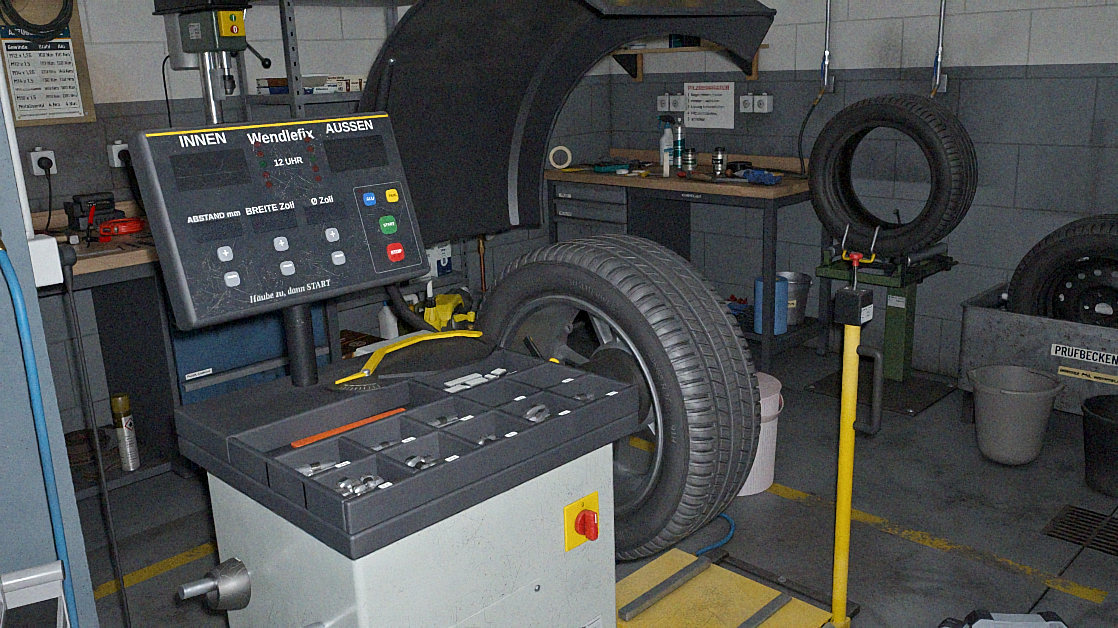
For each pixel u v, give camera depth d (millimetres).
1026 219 3676
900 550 2660
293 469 1229
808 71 4201
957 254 3899
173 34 3238
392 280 1550
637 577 2410
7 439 1484
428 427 1355
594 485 1534
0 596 1171
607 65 4999
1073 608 2357
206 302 1332
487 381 1622
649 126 4908
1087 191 3501
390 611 1266
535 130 2309
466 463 1254
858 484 3071
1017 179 3668
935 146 3396
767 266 3907
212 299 1338
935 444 3355
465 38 1979
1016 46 3569
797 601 2278
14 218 1440
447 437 1323
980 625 1881
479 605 1387
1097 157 3454
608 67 5007
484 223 2362
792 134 4325
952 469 3153
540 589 1476
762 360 4026
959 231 3872
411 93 2033
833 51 4097
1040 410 3043
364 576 1225
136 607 2523
